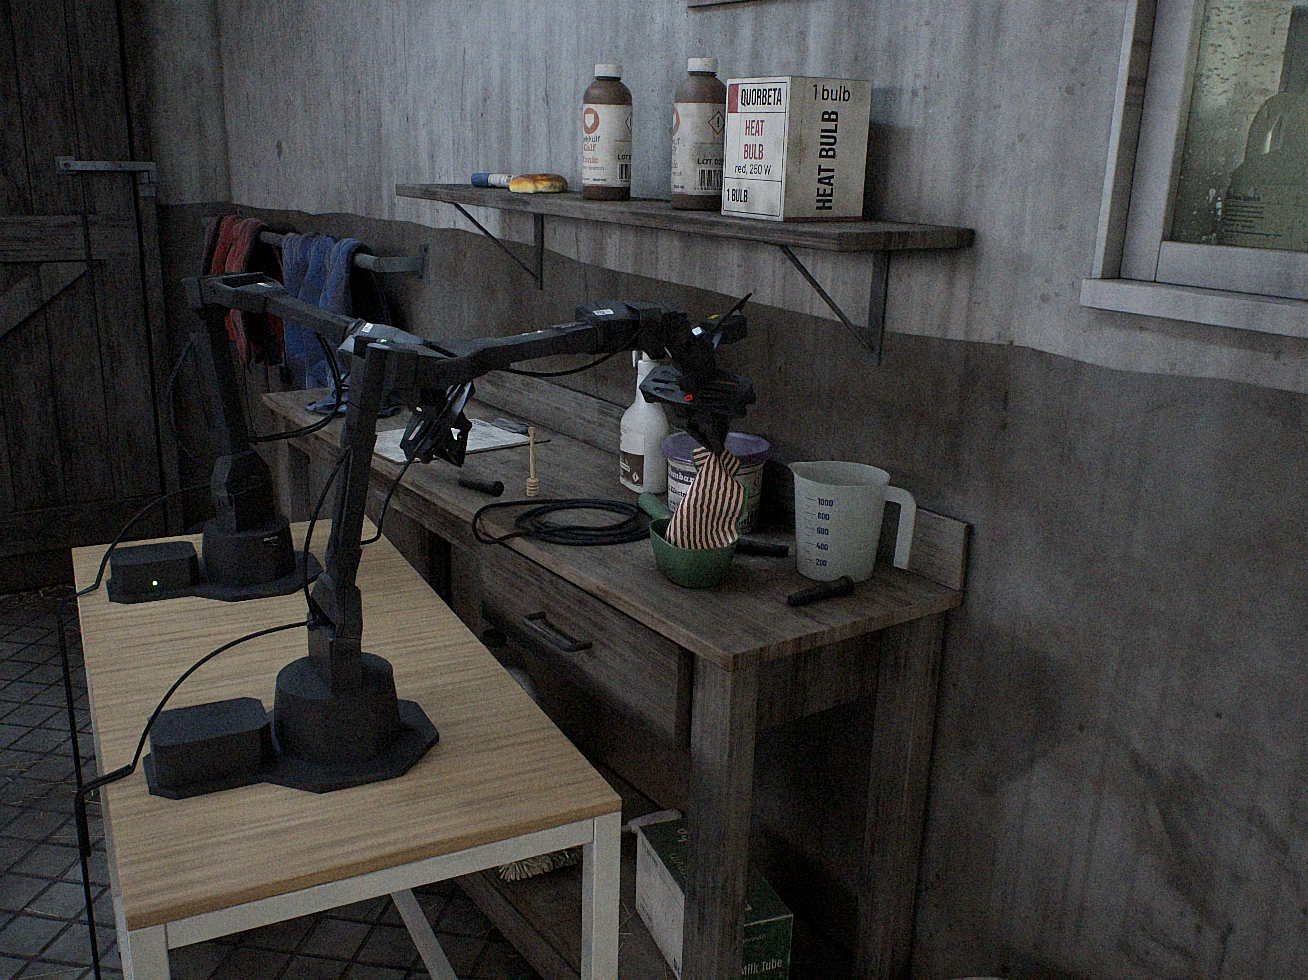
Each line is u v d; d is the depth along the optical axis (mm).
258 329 3618
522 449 2180
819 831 1874
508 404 2461
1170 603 1321
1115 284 1301
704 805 1449
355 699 1259
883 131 1564
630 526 1765
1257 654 1248
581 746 2461
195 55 3679
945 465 1557
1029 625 1483
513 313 2434
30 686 3121
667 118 1933
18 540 3663
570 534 1699
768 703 1520
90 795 2623
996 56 1406
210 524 1785
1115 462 1352
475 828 1171
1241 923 1307
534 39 2224
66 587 3793
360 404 1221
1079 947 1491
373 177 2907
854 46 1584
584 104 1840
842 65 1606
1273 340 1189
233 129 3718
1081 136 1330
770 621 1430
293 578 1783
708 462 1525
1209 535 1272
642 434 1893
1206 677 1299
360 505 1249
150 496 3858
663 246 1991
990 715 1555
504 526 1749
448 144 2564
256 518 1786
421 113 2647
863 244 1362
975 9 1421
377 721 1280
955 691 1599
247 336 3297
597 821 1227
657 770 2236
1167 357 1284
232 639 1587
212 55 3707
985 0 1407
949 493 1558
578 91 2130
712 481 1525
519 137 2319
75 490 3744
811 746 1860
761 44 1729
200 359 3912
